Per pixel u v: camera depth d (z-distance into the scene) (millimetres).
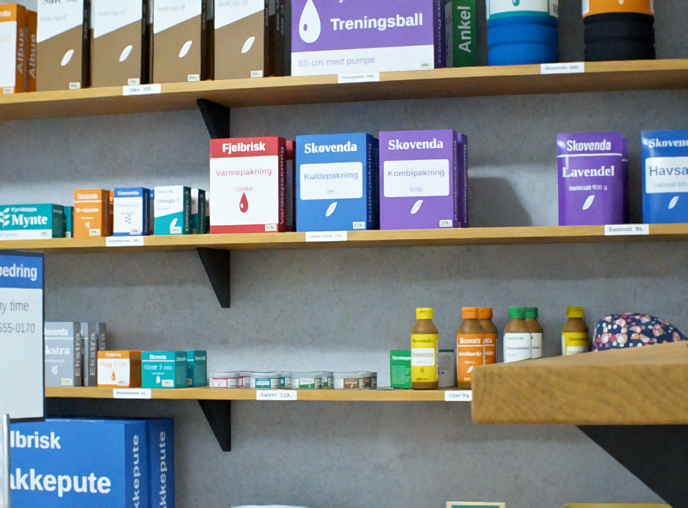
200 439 3623
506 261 3444
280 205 3345
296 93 3422
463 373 3229
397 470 3492
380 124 3535
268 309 3590
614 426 953
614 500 3356
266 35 3372
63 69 3488
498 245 3450
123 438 3309
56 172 3753
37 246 3459
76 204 3464
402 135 3264
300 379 3309
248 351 3600
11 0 3809
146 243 3387
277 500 3566
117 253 3700
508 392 811
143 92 3403
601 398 797
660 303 3347
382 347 3513
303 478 3551
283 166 3367
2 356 2901
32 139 3775
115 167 3710
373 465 3508
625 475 3352
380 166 3273
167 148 3675
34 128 3775
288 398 3284
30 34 3616
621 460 951
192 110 3662
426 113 3507
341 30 3311
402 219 3257
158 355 3395
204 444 3620
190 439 3630
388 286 3515
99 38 3464
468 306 3463
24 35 3571
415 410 3487
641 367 793
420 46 3262
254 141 3354
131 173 3698
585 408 799
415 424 3485
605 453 3366
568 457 3388
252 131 3619
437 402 3474
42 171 3764
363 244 3406
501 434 3431
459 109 3487
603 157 3176
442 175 3241
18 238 3500
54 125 3760
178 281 3654
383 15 3287
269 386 3333
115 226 3434
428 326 3261
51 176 3756
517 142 3448
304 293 3568
